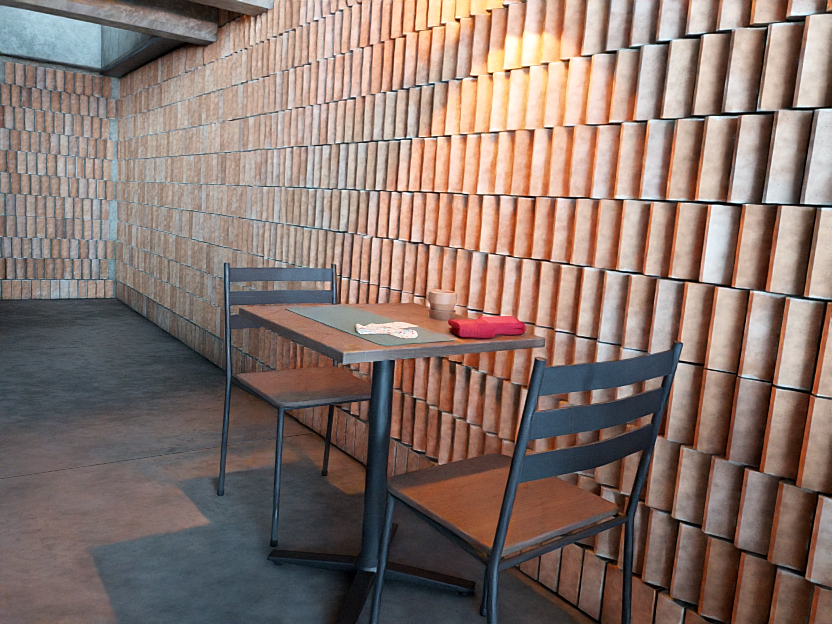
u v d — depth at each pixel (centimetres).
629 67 165.9
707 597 150.9
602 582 175.7
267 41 342.1
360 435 274.8
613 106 168.5
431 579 186.8
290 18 319.9
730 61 143.5
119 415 313.1
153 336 487.8
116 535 204.9
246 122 366.5
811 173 130.8
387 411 182.9
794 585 136.1
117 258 635.5
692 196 153.8
